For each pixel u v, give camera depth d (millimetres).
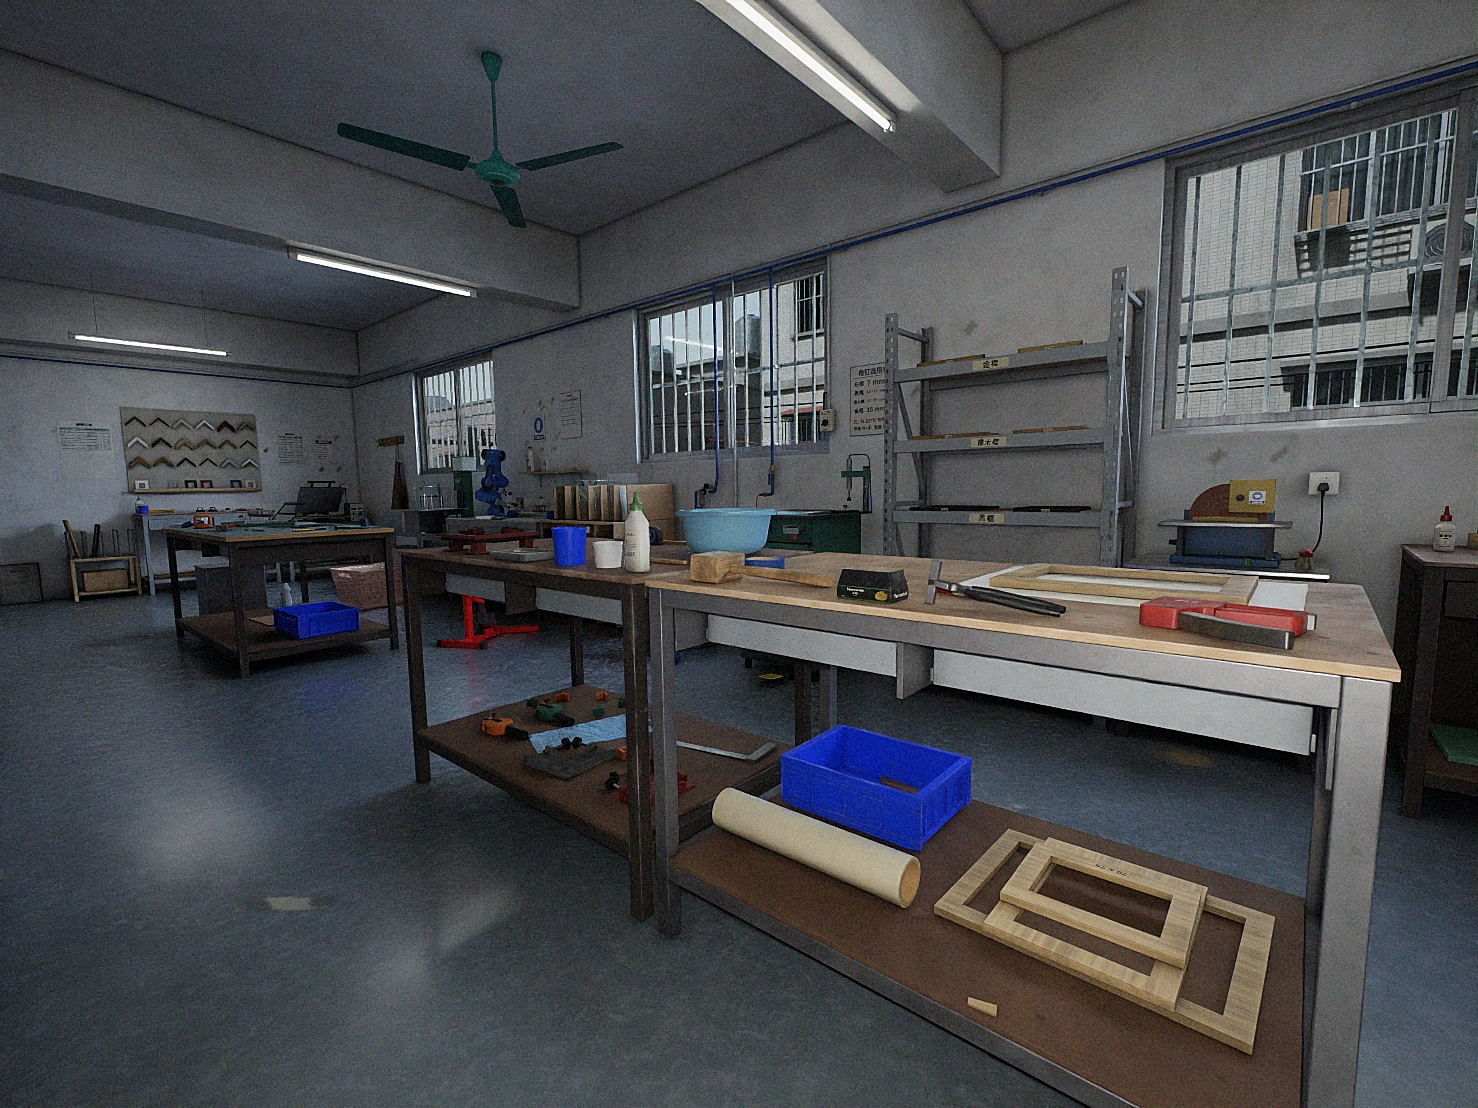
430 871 1862
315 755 2699
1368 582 2598
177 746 2821
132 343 6456
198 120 3669
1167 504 3009
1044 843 1518
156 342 6581
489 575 1963
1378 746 733
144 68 3281
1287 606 1067
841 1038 1278
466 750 2210
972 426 3553
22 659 4385
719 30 3076
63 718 3202
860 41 2314
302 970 1484
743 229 4432
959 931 1279
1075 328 3189
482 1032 1306
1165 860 1505
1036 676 1090
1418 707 2033
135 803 2304
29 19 2932
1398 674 714
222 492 7965
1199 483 2924
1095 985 1136
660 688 1508
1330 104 2517
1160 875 1388
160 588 7585
